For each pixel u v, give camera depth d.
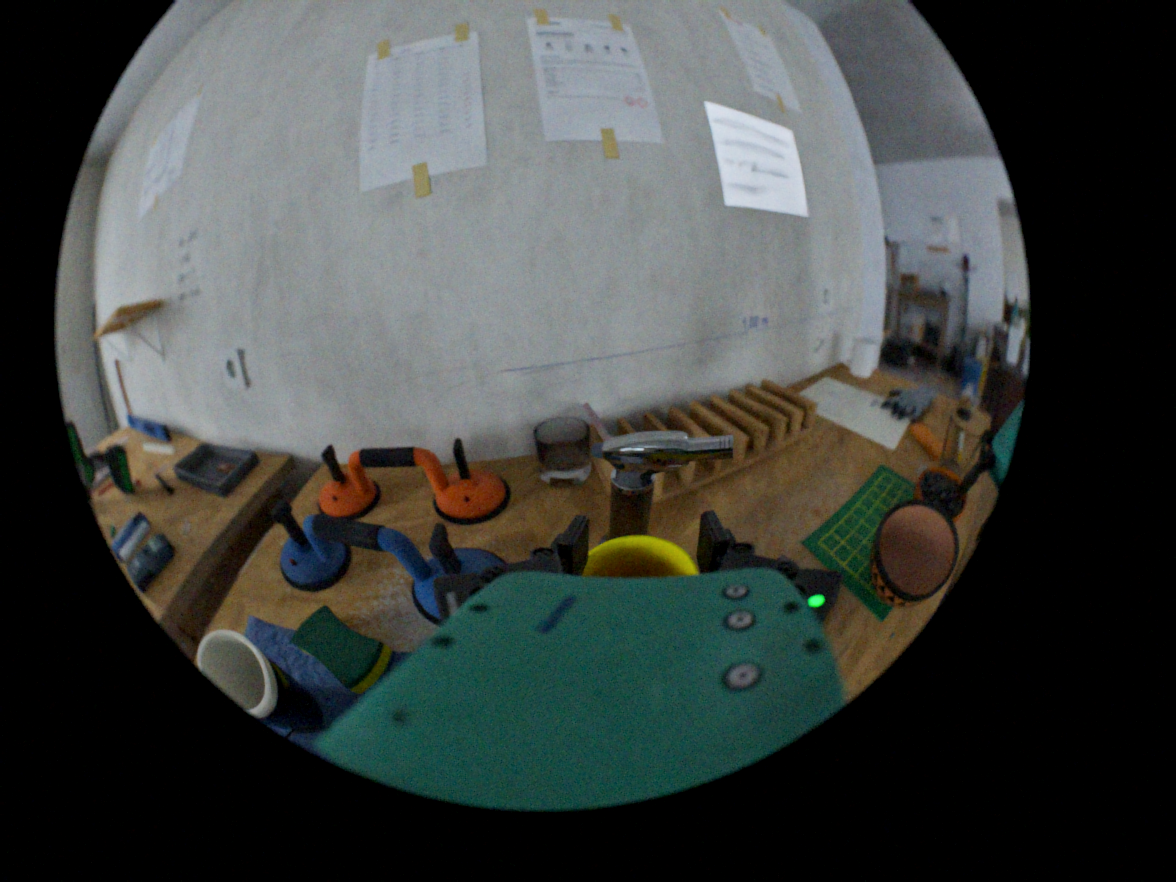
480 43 0.361
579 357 0.472
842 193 0.502
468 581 0.086
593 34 0.376
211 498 0.221
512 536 0.307
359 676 0.077
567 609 0.053
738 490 0.310
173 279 0.322
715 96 0.423
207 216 0.326
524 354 0.461
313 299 0.402
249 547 0.238
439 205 0.408
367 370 0.433
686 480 0.334
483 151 0.400
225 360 0.377
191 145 0.265
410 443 0.462
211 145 0.290
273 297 0.389
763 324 0.514
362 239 0.400
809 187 0.482
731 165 0.450
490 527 0.323
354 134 0.365
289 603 0.136
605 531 0.301
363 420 0.446
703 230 0.464
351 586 0.198
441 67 0.362
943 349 1.097
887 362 1.731
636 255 0.457
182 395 0.366
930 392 0.236
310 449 0.441
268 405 0.415
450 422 0.464
